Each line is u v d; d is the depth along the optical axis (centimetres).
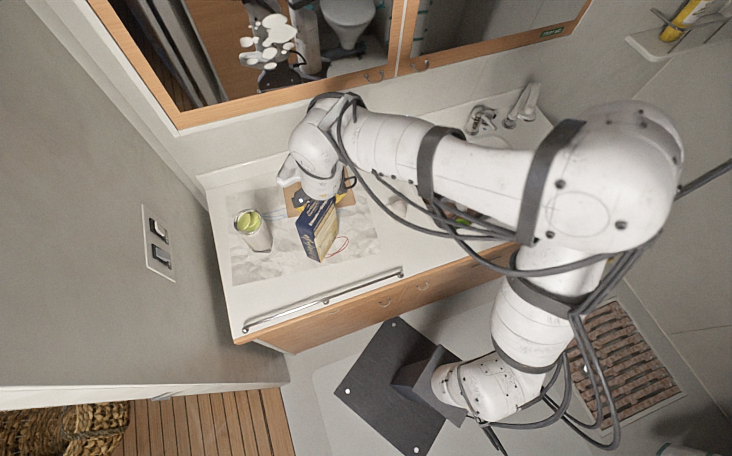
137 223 58.7
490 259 114.2
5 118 36.9
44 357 32.2
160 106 56.5
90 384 36.8
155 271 59.2
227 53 52.2
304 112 86.0
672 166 20.3
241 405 148.2
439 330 163.8
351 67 62.7
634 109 22.6
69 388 34.4
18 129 38.3
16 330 30.3
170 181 81.6
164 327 56.4
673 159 20.4
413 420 145.3
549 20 69.9
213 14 46.7
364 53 61.0
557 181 21.5
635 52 115.0
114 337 43.1
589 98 131.8
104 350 40.6
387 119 33.7
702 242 136.9
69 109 49.4
